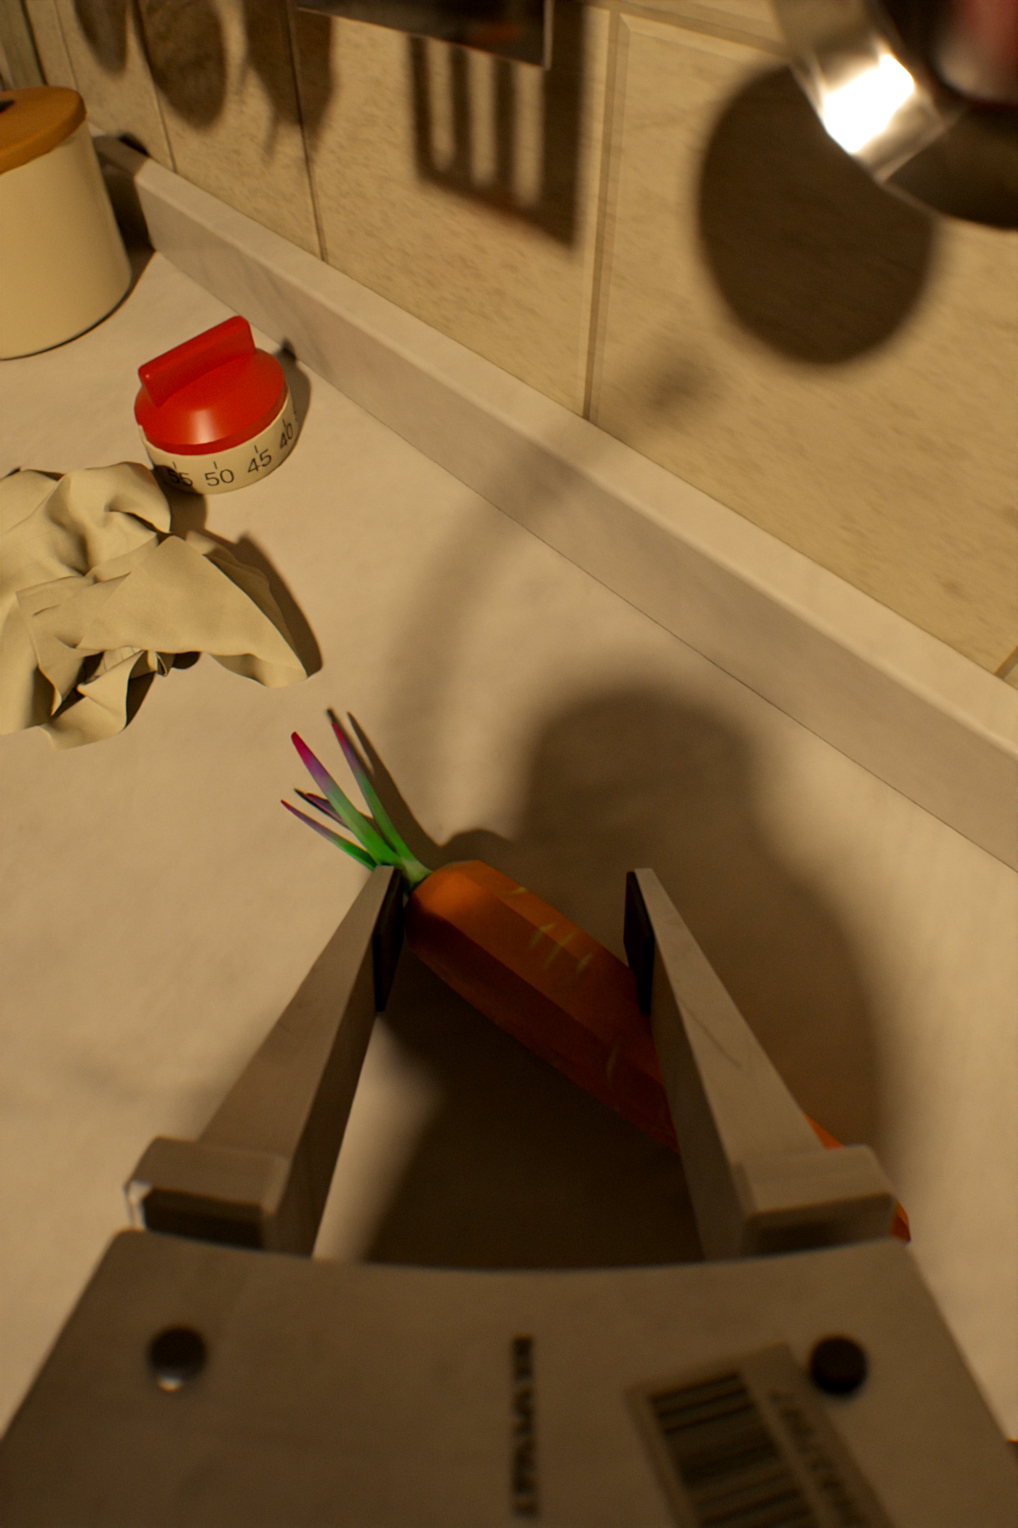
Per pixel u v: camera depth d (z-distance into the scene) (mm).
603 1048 143
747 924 186
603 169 204
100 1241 123
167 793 212
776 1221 69
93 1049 157
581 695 240
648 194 198
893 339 168
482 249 258
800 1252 63
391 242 295
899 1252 60
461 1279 62
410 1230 132
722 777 218
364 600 266
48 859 194
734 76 163
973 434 164
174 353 282
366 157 278
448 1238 131
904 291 160
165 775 216
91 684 223
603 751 226
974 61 76
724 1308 56
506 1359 51
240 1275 59
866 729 206
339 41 253
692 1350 51
